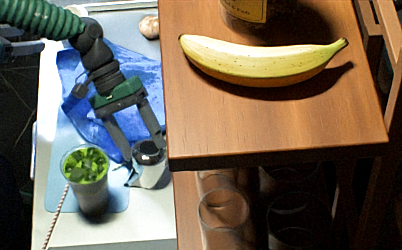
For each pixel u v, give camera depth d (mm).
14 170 2900
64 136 1850
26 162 2921
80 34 1640
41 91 1934
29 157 2934
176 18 900
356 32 883
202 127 809
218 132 805
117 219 1718
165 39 882
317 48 822
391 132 802
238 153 790
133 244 1652
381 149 802
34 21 1582
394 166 849
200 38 842
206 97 832
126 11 2090
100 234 1697
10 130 3009
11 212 2289
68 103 1883
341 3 910
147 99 1691
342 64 855
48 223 1715
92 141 1830
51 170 1794
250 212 1136
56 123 1872
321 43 874
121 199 1745
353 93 831
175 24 895
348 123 808
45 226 1711
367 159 1630
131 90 1656
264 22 860
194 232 1118
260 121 812
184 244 1107
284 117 814
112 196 1750
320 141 796
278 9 860
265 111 819
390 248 1485
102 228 1706
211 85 841
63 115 1886
